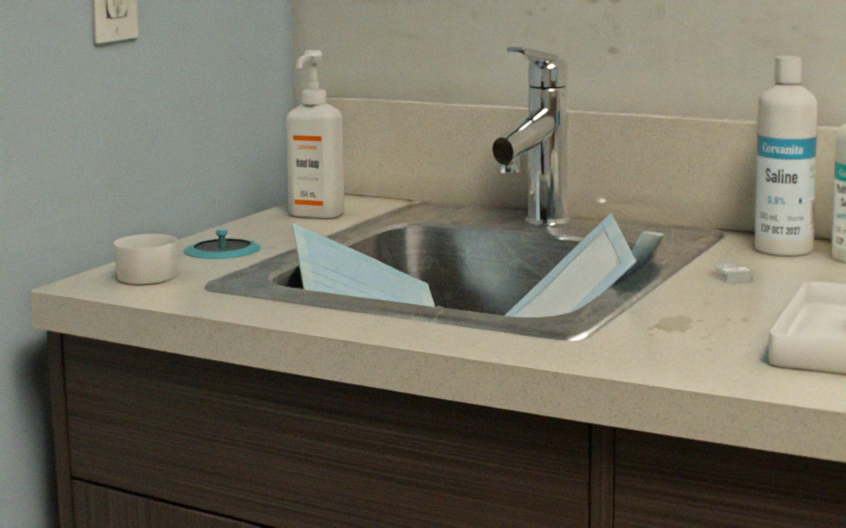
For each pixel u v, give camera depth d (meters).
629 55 1.569
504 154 1.439
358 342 1.143
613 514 1.079
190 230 1.624
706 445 1.029
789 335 1.045
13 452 1.382
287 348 1.179
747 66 1.504
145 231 1.550
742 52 1.504
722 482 1.027
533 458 1.104
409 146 1.701
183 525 1.295
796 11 1.468
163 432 1.291
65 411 1.351
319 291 1.290
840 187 1.360
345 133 1.743
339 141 1.617
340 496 1.202
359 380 1.148
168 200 1.584
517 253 1.523
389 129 1.711
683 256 1.387
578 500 1.090
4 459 1.371
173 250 1.349
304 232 1.444
